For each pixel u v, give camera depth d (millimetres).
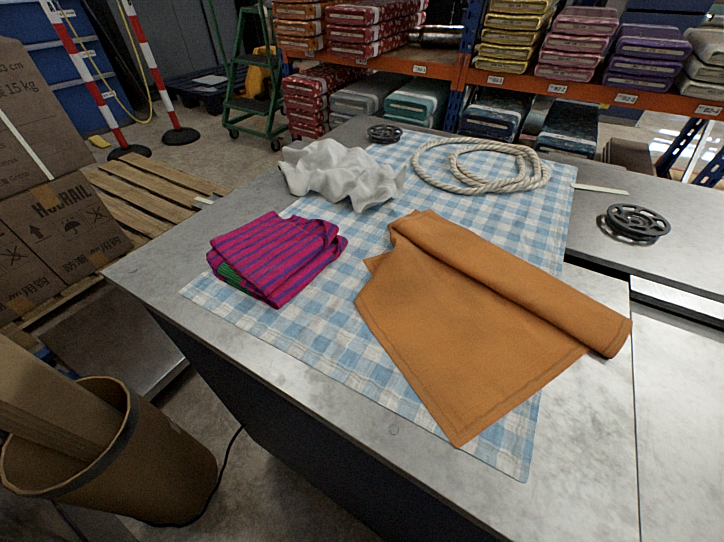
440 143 555
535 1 1146
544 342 272
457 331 280
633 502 194
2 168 899
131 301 1147
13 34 1851
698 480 202
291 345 271
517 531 184
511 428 223
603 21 1092
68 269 1125
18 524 492
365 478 342
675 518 188
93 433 508
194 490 724
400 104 1523
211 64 3675
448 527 284
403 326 283
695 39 1169
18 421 421
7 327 1023
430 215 398
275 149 2208
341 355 264
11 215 942
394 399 238
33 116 915
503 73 1335
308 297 309
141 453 538
